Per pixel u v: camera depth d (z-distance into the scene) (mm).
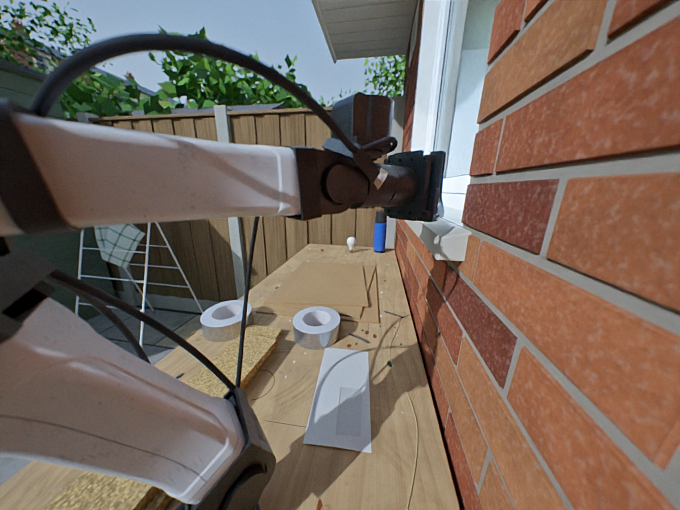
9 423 114
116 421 145
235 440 202
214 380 422
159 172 133
